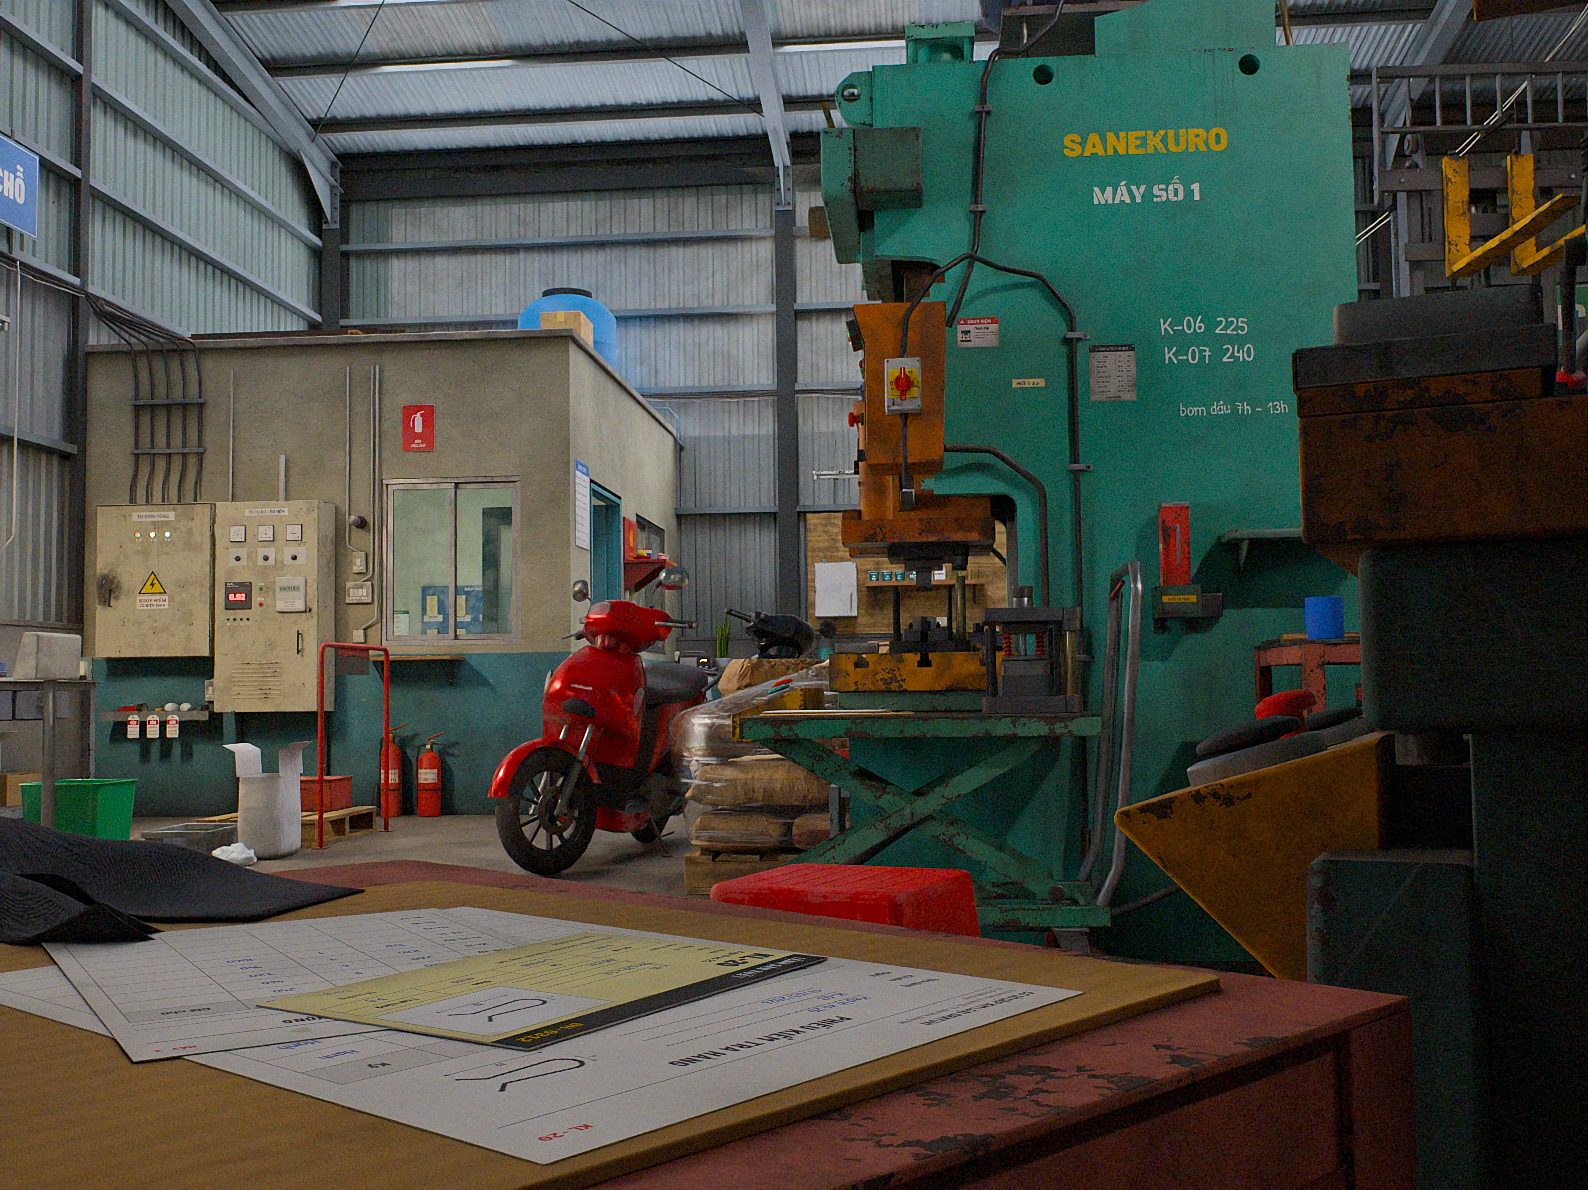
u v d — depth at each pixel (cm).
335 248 1301.5
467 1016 42.7
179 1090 35.6
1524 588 63.4
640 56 1153.9
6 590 866.1
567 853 600.0
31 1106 34.3
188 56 1071.7
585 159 1295.2
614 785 622.1
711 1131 32.0
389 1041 40.2
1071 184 407.0
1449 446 63.0
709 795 537.0
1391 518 63.8
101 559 904.3
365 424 917.6
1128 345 403.1
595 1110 33.4
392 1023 41.9
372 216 1324.4
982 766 350.6
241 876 69.7
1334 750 80.2
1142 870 395.1
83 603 926.3
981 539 413.7
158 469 927.7
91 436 932.8
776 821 537.3
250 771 683.2
